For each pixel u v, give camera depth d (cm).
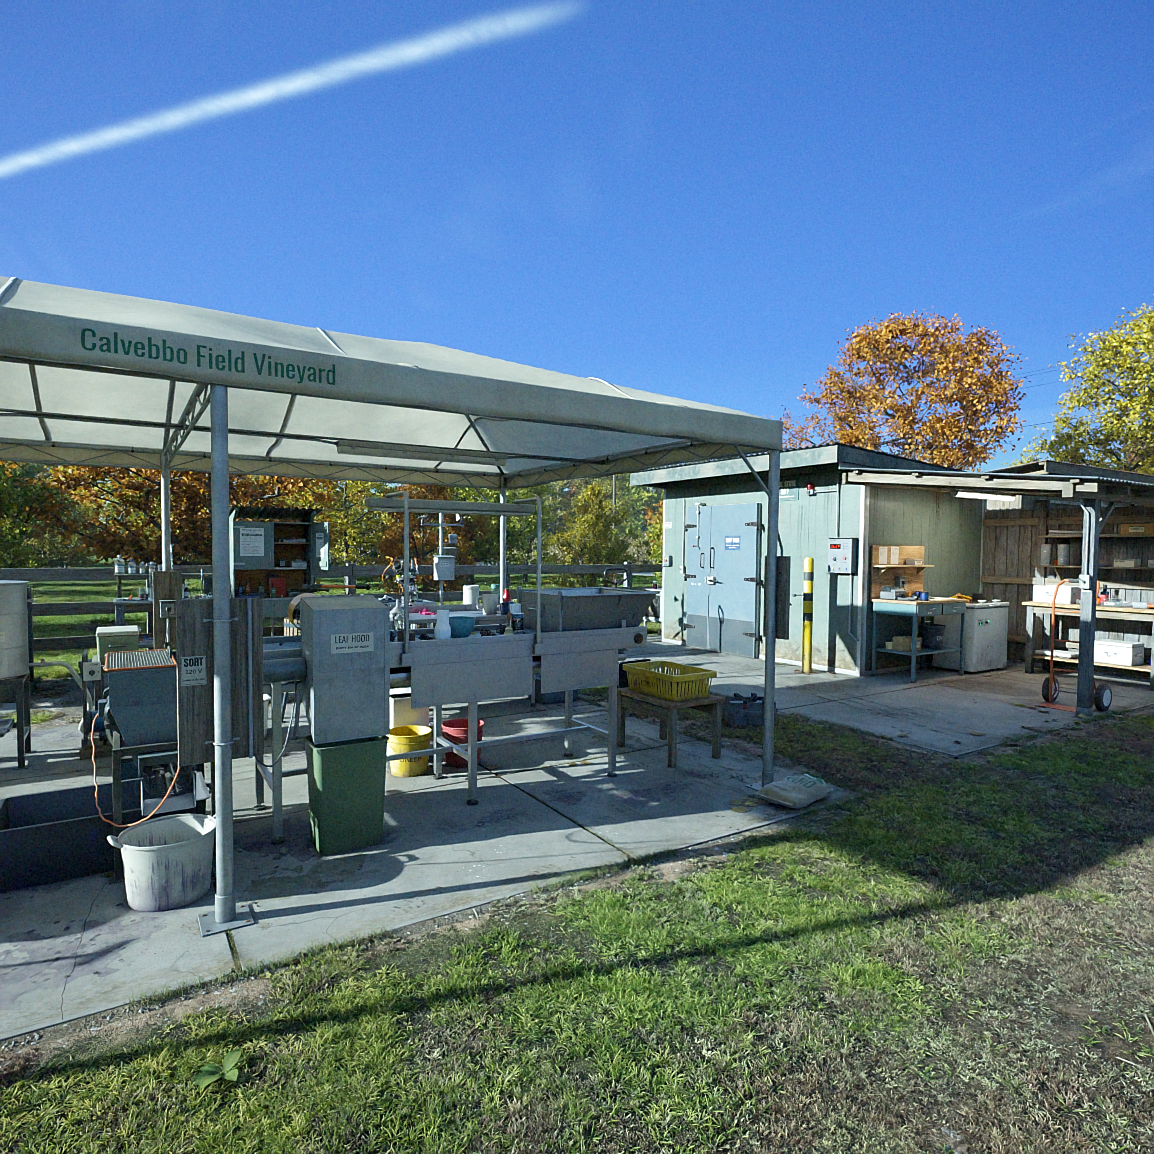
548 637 430.1
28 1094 189.0
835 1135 179.3
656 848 351.0
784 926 278.2
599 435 535.1
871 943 267.5
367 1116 183.2
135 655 354.9
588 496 2484.3
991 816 393.9
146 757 311.5
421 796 421.4
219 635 272.7
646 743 540.4
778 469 430.9
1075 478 615.2
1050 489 629.0
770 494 430.8
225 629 273.6
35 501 1225.6
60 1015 222.9
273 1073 196.8
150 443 565.3
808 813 401.1
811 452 821.6
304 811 396.0
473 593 811.5
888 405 2234.9
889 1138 179.2
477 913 288.5
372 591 2165.2
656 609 1170.2
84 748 487.9
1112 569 841.3
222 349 268.6
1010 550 937.0
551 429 550.4
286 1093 190.1
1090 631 638.4
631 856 341.8
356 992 235.2
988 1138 178.6
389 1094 191.8
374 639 347.2
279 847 347.9
